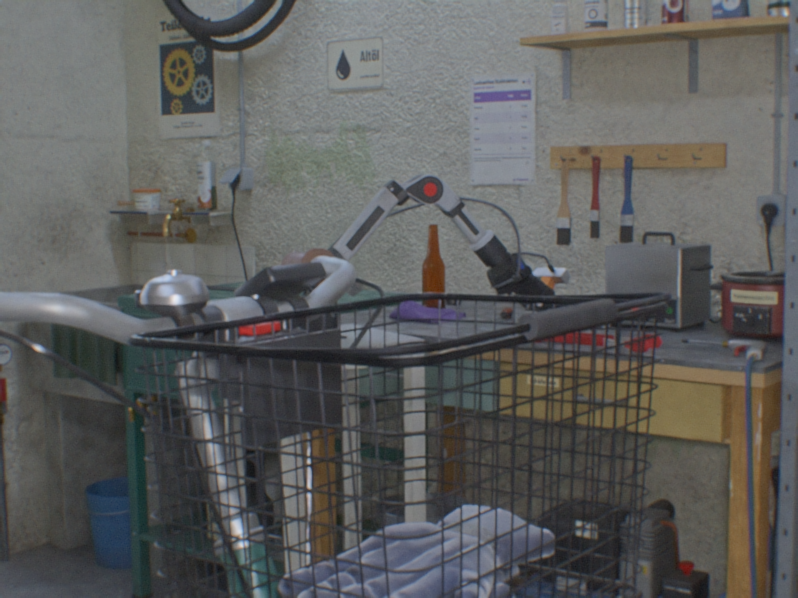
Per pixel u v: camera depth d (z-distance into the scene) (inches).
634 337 99.37
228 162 151.54
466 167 129.39
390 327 107.40
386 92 135.10
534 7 122.27
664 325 102.27
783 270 108.84
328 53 139.56
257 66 146.89
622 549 98.19
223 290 124.59
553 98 121.96
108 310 35.30
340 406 39.99
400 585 33.66
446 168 130.94
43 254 153.55
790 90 82.49
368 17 135.66
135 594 135.58
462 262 130.90
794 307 83.76
